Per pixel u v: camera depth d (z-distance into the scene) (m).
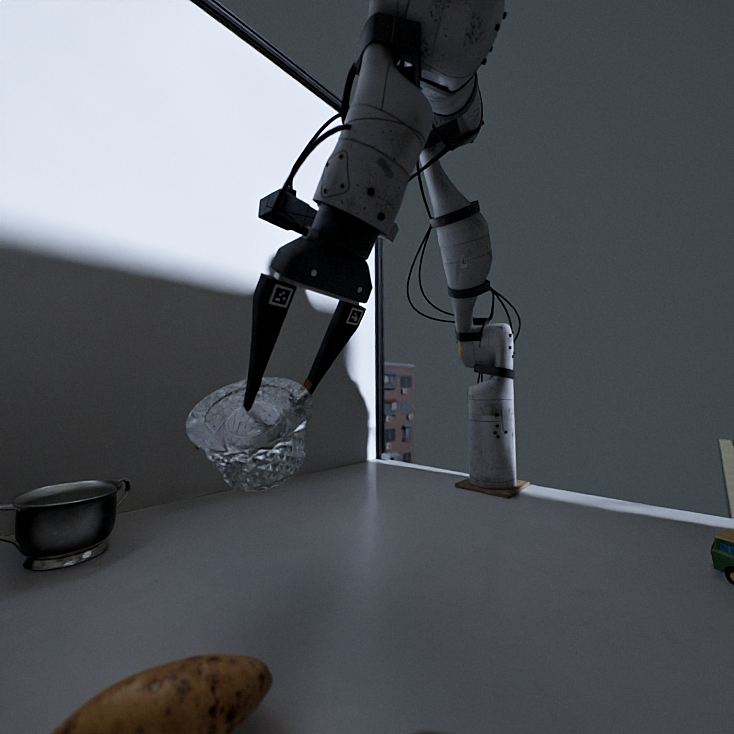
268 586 0.332
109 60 0.551
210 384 0.650
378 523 0.495
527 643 0.252
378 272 1.007
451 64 0.256
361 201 0.266
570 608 0.293
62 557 0.362
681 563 0.363
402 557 0.391
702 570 0.347
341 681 0.220
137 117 0.580
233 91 0.715
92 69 0.534
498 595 0.315
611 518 0.501
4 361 0.448
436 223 0.594
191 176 0.643
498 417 0.646
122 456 0.540
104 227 0.539
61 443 0.486
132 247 0.566
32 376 0.468
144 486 0.560
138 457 0.556
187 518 0.513
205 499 0.605
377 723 0.191
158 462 0.577
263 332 0.293
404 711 0.198
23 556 0.383
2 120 0.455
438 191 0.558
